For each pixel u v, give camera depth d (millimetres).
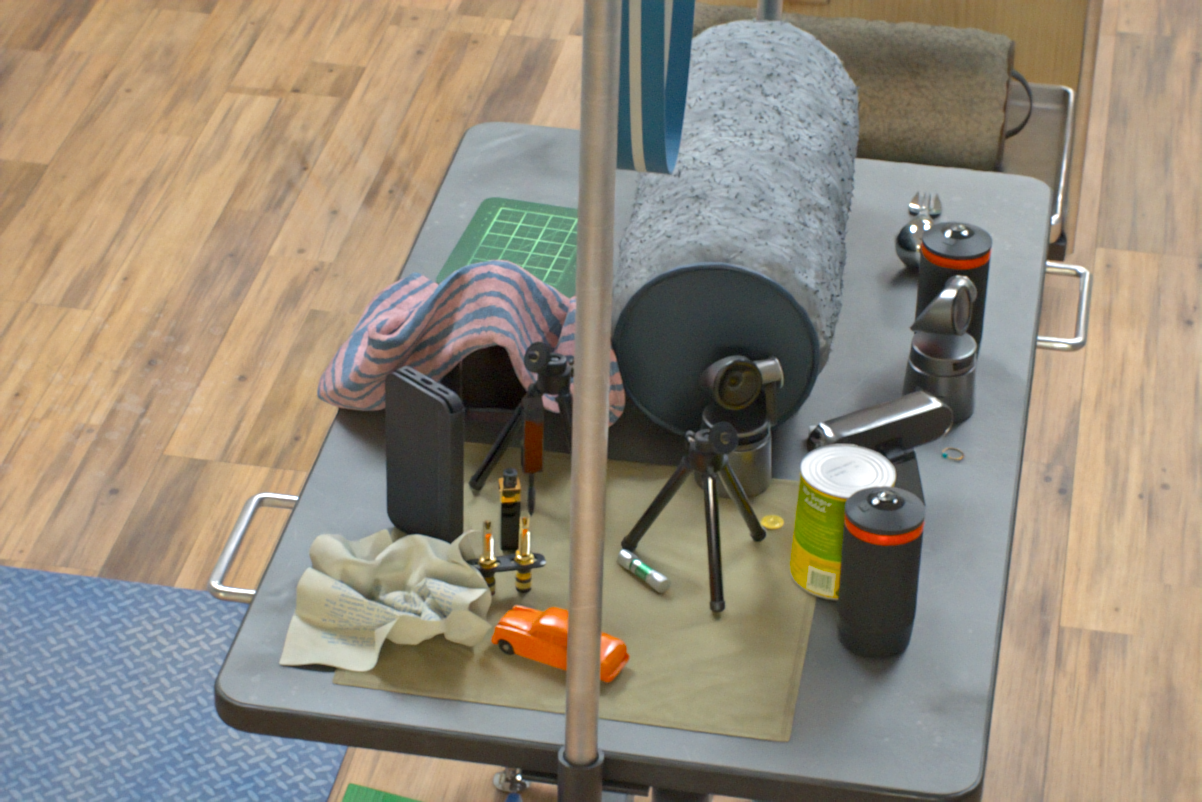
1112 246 4696
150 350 4403
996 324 3023
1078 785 3662
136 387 4324
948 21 4992
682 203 2826
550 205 3192
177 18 5262
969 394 2873
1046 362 4424
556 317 2818
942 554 2709
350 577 2615
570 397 2711
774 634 2608
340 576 2607
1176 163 4914
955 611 2641
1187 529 4094
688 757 2476
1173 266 4651
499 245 3124
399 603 2589
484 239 3133
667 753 2479
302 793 3606
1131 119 5032
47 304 4499
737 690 2546
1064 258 4449
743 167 2864
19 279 4554
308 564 2678
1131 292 4587
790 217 2814
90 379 4338
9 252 4617
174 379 4342
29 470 4152
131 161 4852
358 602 2582
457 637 2557
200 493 4116
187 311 4491
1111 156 4928
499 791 3632
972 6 4972
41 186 4781
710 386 2721
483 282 2784
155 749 3666
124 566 3980
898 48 4507
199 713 3723
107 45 5175
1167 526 4099
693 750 2483
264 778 3627
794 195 2851
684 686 2548
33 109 4985
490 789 3635
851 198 3221
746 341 2770
